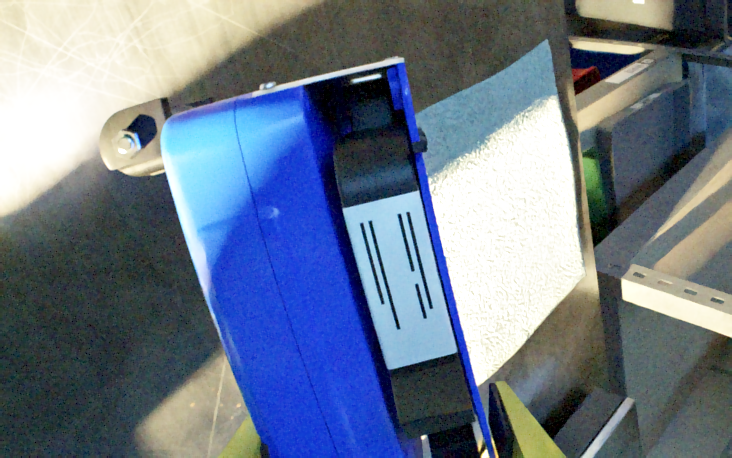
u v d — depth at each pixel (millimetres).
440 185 492
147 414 326
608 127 1334
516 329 643
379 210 134
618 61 1833
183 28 280
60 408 276
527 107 551
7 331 244
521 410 179
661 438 1206
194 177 123
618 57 1824
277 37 331
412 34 418
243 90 325
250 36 316
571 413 802
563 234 663
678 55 1564
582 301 742
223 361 367
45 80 230
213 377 363
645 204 968
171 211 309
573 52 1914
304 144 129
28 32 217
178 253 321
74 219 261
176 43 279
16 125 225
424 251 140
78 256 268
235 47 310
